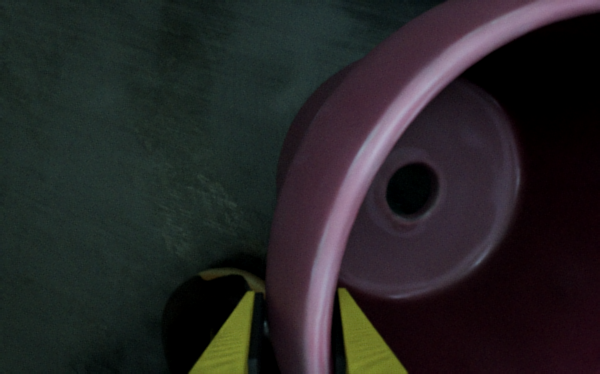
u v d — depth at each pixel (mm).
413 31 178
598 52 215
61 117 499
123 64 464
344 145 164
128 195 493
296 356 170
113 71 469
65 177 513
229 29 424
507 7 162
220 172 456
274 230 187
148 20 446
